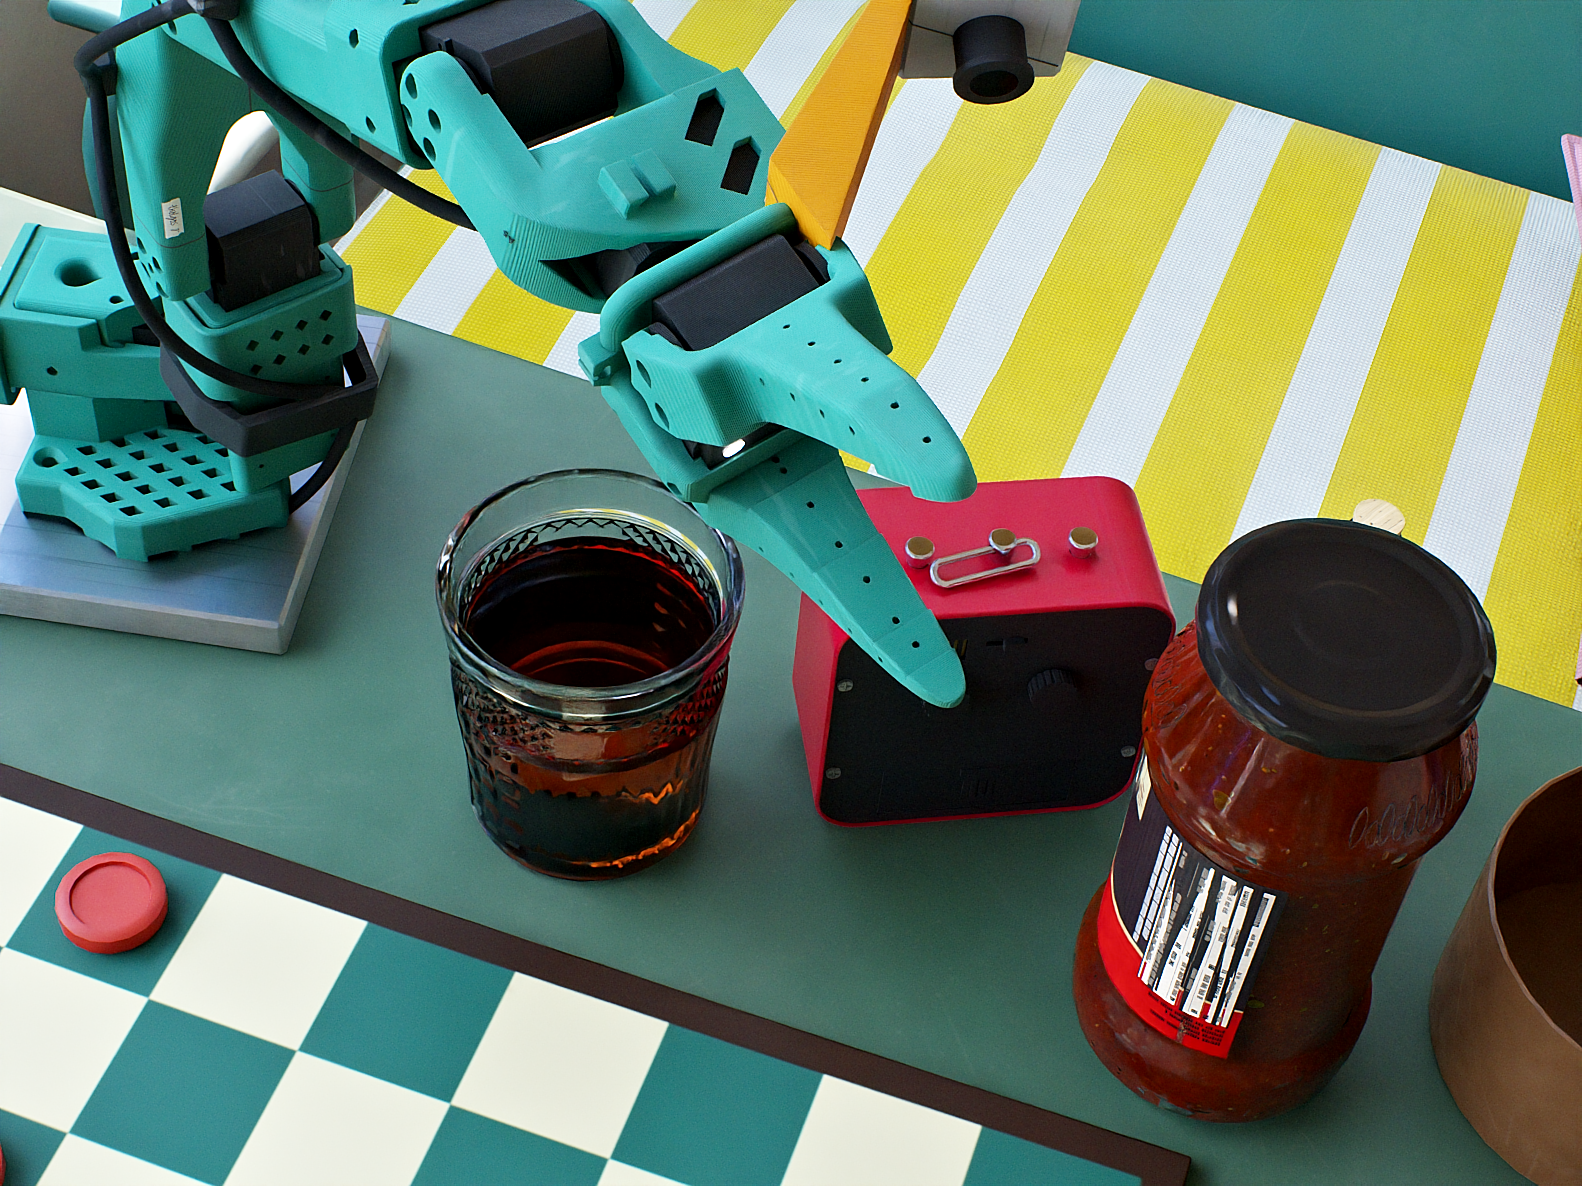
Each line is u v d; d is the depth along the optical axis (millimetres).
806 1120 703
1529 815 728
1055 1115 709
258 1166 682
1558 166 1507
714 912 753
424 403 887
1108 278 1356
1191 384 1306
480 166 517
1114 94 1473
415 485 860
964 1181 693
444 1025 715
